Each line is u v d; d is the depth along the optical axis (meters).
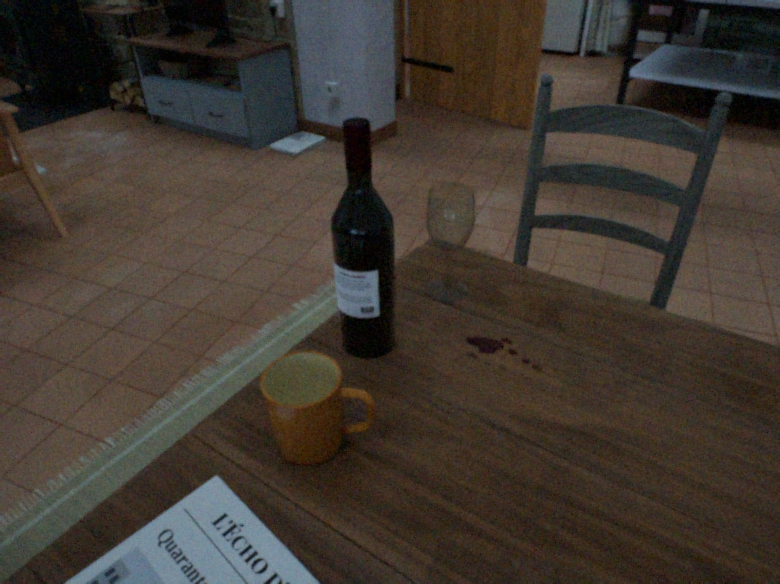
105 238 2.521
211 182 3.006
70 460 1.505
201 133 3.637
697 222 2.540
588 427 0.619
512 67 3.459
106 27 4.309
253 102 3.244
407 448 0.600
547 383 0.676
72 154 3.402
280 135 3.512
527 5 3.215
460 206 2.712
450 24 3.644
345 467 0.581
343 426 0.594
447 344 0.739
